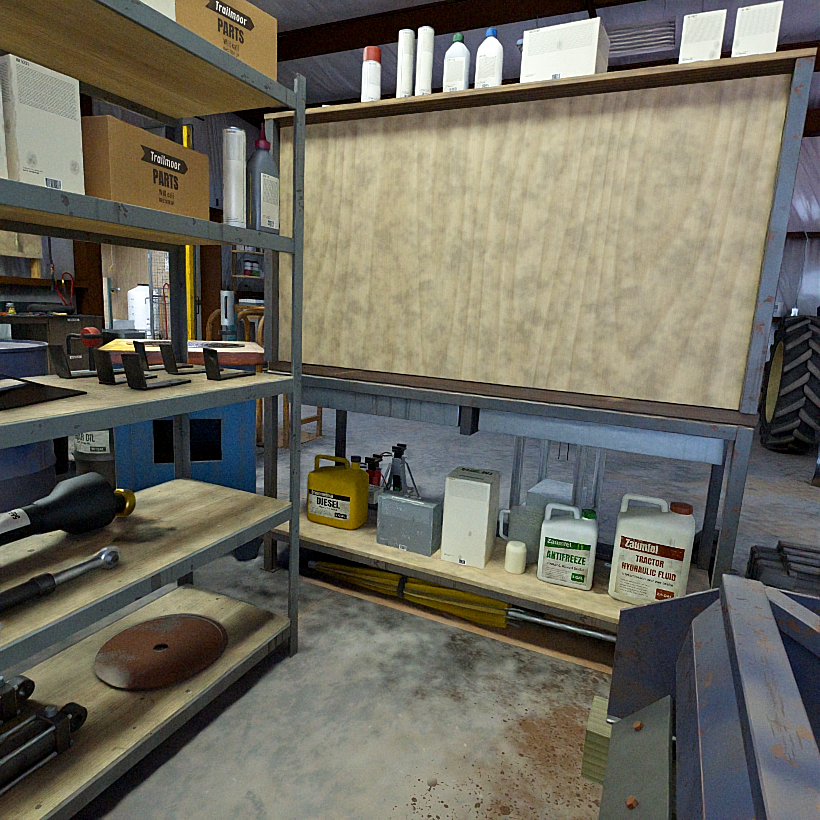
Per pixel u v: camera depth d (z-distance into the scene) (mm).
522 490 3606
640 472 4155
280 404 6105
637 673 1366
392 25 5412
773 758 729
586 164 1655
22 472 2551
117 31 1165
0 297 5154
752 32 1446
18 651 1004
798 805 660
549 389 1797
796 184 6786
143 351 1608
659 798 1047
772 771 708
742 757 809
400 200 1923
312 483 2379
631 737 1278
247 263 7477
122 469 2222
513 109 1721
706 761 870
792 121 1400
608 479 3939
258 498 1771
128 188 1122
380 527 2218
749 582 1216
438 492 3487
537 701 1667
